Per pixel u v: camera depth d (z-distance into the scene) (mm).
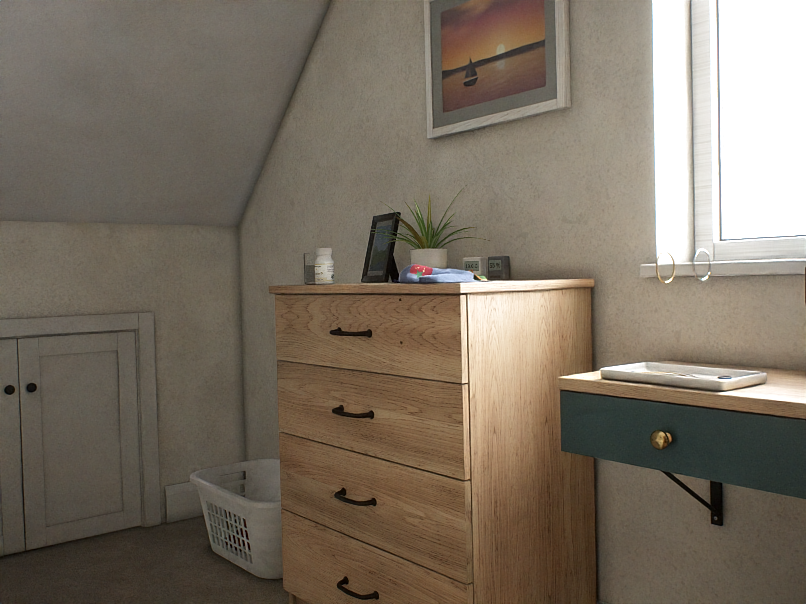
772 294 1610
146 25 2527
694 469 1344
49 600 2426
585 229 1967
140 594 2455
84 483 2999
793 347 1581
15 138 2596
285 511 2260
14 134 2584
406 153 2495
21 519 2853
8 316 2818
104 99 2647
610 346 1922
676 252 1865
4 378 2815
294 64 2910
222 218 3307
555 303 1854
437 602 1757
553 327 1850
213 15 2612
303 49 2881
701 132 1883
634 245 1859
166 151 2922
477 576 1697
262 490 3044
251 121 3008
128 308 3089
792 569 1599
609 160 1904
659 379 1410
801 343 1569
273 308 3179
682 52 1876
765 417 1245
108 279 3040
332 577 2083
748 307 1650
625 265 1880
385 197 2587
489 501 1719
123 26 2493
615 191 1894
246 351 3370
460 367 1670
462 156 2299
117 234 3060
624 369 1562
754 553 1660
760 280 1628
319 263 2147
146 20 2514
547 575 1841
